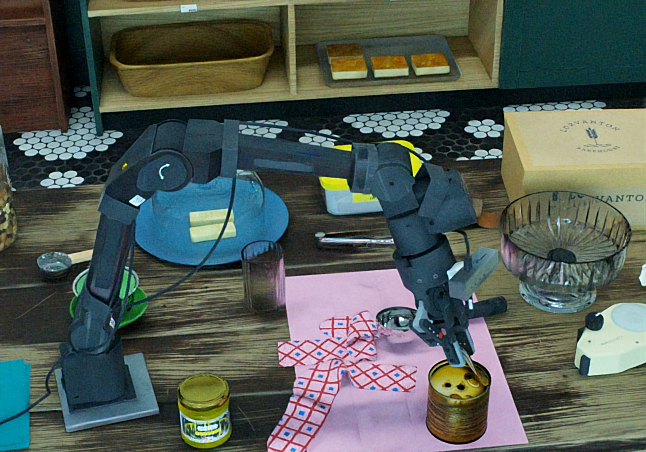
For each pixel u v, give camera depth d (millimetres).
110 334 1506
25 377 1711
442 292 1546
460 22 4286
